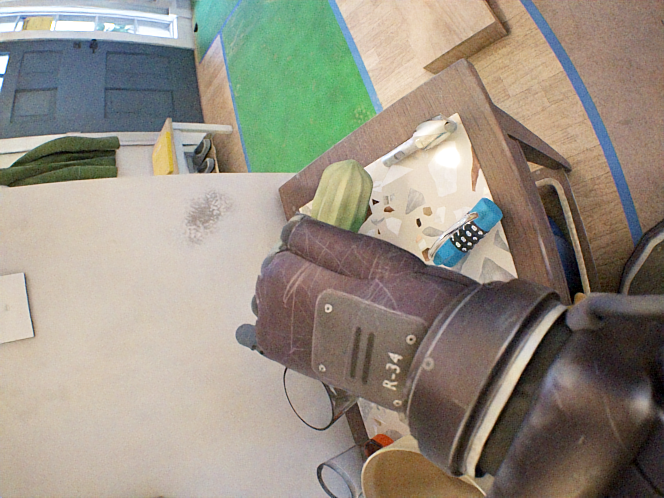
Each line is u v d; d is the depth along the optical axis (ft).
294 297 0.414
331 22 4.676
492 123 0.919
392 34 3.981
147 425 1.049
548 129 2.898
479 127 0.951
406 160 1.145
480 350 0.249
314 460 1.450
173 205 1.381
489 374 0.236
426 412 0.265
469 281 0.360
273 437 1.365
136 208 1.264
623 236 2.509
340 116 4.835
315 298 0.398
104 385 0.994
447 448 0.248
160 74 7.484
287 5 5.342
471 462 0.245
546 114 2.880
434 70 3.492
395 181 1.190
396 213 1.206
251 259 1.569
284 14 5.430
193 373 1.238
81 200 1.108
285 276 0.421
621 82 2.250
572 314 0.246
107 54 6.557
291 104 5.577
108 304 1.094
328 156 1.419
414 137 1.035
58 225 1.024
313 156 5.350
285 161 5.856
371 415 1.424
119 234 1.191
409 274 0.369
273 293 0.434
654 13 1.768
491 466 0.241
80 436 0.867
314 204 1.149
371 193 1.167
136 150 6.668
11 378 0.760
